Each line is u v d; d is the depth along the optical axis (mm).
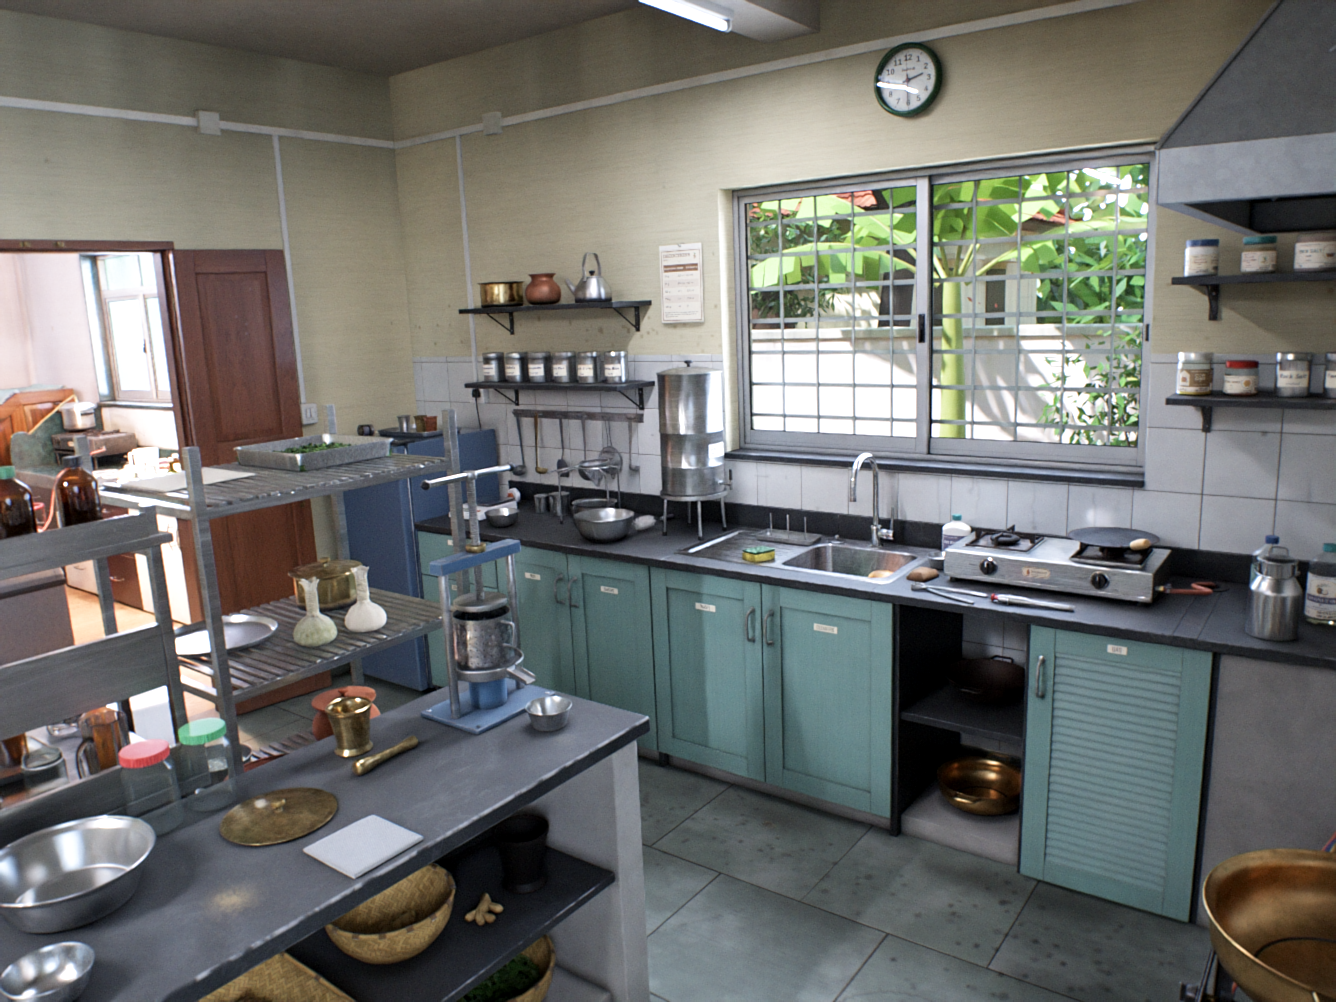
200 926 1516
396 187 4915
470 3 3728
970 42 3145
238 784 1992
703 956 2645
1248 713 2485
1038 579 2931
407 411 5096
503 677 2259
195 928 1511
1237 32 2701
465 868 2326
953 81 3202
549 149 4285
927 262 3480
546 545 3866
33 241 3597
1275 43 1194
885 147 3383
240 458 2470
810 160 3560
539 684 4078
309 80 4467
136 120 3861
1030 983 2473
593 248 4239
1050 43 3002
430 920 1954
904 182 3475
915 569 3153
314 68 4482
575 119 4168
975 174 3352
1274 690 2439
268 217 4367
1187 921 2653
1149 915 2716
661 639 3618
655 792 3569
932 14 3200
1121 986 2440
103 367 7382
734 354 4009
